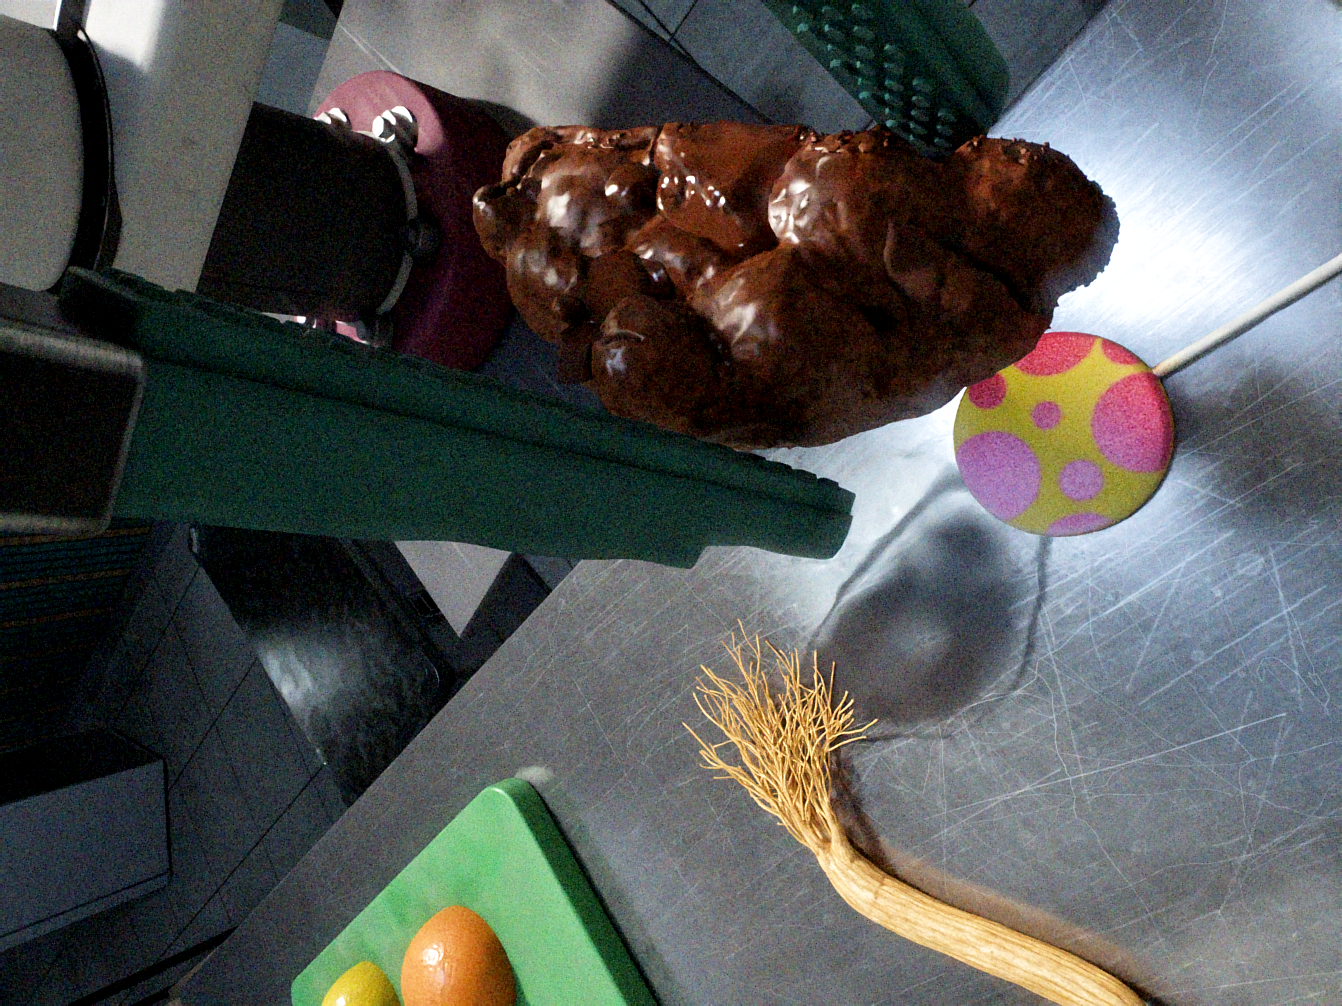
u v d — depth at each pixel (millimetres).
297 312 428
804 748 354
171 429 54
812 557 123
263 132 373
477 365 478
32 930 2554
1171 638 269
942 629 314
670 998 409
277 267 389
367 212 409
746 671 368
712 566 375
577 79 419
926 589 316
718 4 1336
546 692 445
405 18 495
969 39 106
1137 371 262
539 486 78
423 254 425
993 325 112
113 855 2715
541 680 447
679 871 399
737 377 116
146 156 312
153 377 52
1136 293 268
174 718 2771
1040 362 278
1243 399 253
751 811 372
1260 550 253
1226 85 249
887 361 115
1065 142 277
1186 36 255
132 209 322
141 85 298
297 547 1551
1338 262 232
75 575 2567
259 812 2463
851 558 334
